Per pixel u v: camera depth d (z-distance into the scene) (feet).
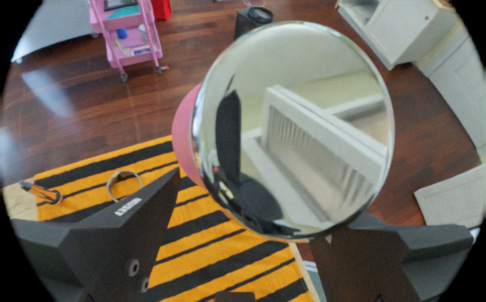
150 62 5.339
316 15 7.283
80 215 1.085
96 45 5.376
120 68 4.551
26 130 4.106
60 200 1.049
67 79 4.802
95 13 3.312
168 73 5.260
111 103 4.687
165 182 0.334
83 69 4.987
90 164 1.199
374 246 0.195
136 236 0.258
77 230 0.165
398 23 5.593
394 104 5.924
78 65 5.021
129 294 0.242
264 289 1.065
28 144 3.988
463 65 5.511
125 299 0.233
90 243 0.180
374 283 0.191
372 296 0.190
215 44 5.918
